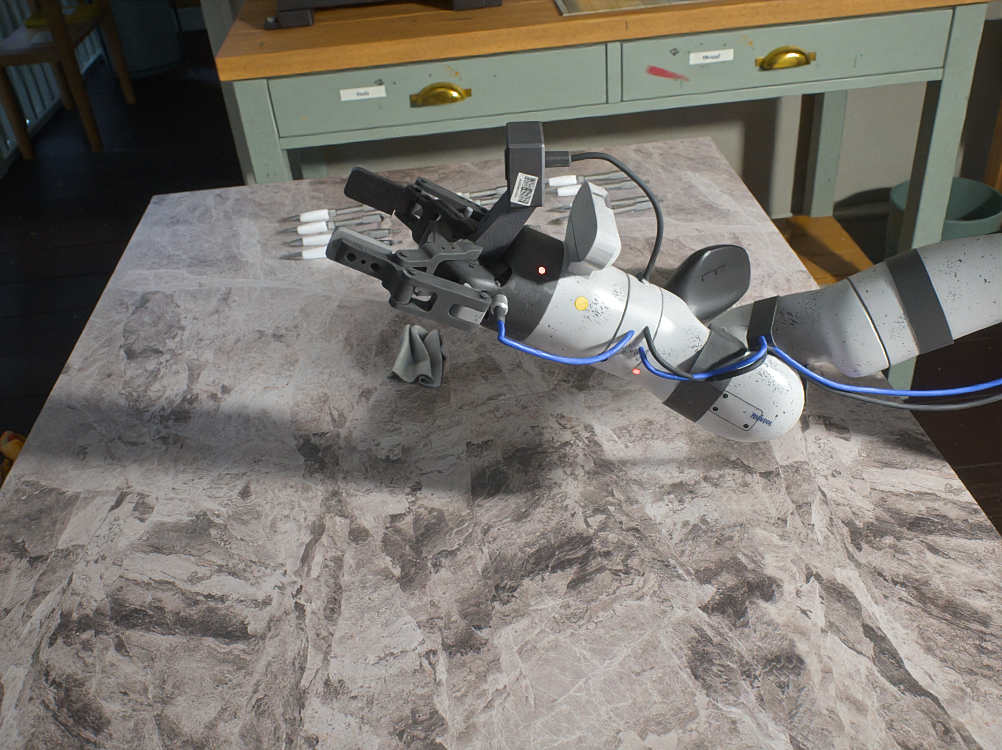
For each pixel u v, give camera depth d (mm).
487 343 979
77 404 945
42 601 730
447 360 959
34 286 2854
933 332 646
